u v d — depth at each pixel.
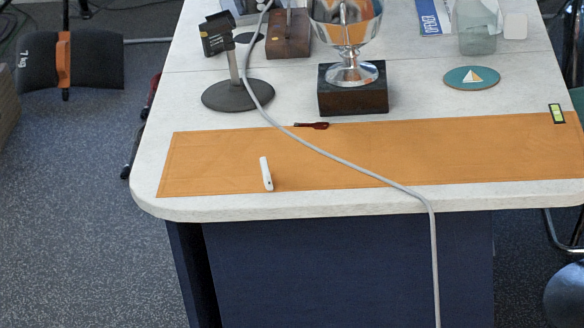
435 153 1.803
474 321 1.912
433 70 2.056
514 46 2.111
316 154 1.832
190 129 1.941
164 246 2.865
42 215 3.040
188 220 1.737
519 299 2.569
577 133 1.820
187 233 1.914
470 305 1.889
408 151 1.816
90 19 4.167
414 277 1.855
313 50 2.171
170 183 1.792
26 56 3.610
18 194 3.144
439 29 2.194
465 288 1.866
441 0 2.312
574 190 1.681
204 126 1.947
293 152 1.844
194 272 1.953
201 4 2.413
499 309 2.544
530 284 2.612
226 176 1.796
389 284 1.867
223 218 1.729
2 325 2.647
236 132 1.917
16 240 2.947
